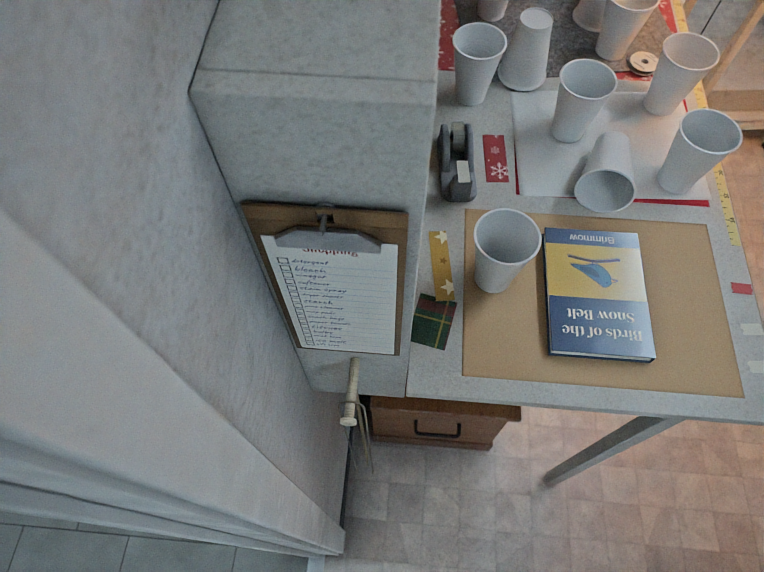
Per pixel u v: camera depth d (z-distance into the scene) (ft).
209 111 1.053
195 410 1.073
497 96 3.513
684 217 3.076
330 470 3.803
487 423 4.517
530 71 3.403
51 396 0.625
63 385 0.645
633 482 5.227
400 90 1.010
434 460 5.337
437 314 2.816
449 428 4.783
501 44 3.218
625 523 5.064
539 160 3.268
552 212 3.100
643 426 3.249
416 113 1.011
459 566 4.916
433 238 3.026
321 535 3.233
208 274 1.200
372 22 1.096
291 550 3.471
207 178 1.154
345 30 1.086
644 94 3.505
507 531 5.043
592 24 3.730
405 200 1.251
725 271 2.917
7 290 0.544
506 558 4.941
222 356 1.333
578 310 2.741
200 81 1.025
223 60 1.050
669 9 3.880
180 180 1.021
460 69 3.237
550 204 3.125
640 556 4.939
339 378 2.489
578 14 3.769
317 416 2.996
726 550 4.954
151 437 0.888
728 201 3.123
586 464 4.259
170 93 0.955
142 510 1.262
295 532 2.324
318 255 1.443
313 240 1.346
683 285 2.881
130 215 0.849
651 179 3.196
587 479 5.243
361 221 1.289
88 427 0.704
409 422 4.715
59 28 0.653
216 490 1.237
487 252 2.876
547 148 3.310
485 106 3.474
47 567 4.943
